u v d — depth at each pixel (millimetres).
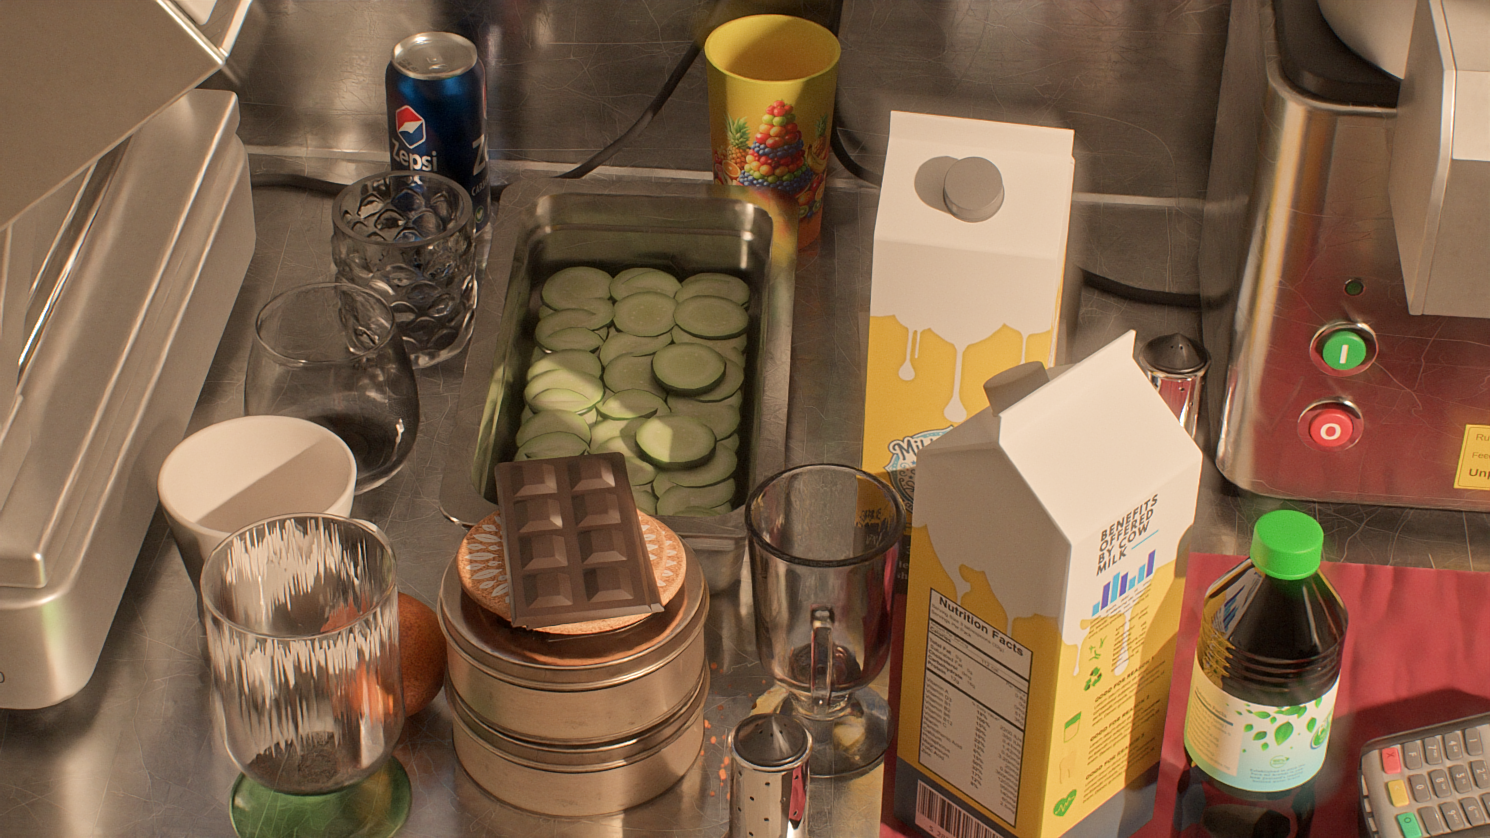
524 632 1371
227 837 1400
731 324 1701
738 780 1344
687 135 1852
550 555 1367
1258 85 1494
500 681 1367
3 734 1455
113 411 1502
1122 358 1282
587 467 1428
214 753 1446
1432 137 1334
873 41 1800
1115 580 1275
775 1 1789
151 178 1653
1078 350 1722
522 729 1378
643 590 1348
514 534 1389
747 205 1728
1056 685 1280
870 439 1488
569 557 1372
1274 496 1585
